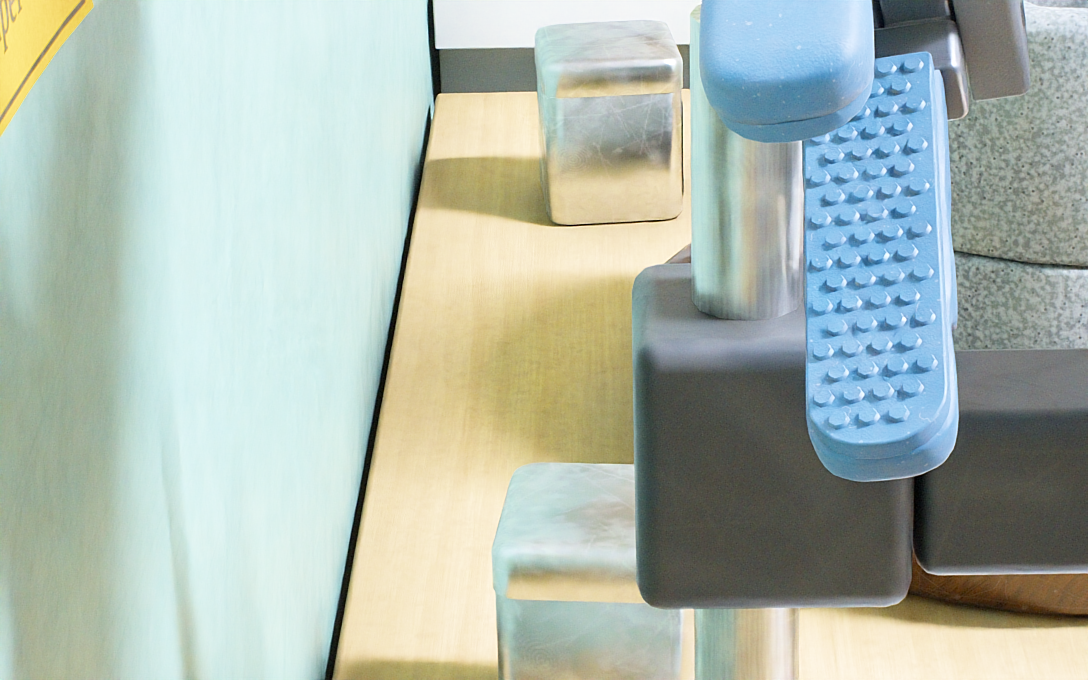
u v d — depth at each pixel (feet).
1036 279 3.159
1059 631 3.098
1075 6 3.426
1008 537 2.013
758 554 2.001
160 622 2.039
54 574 1.673
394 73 4.133
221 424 2.355
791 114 1.121
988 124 3.112
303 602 2.909
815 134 1.130
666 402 1.955
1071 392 2.011
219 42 2.379
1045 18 3.049
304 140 2.984
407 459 3.535
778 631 2.086
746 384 1.948
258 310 2.598
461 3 4.801
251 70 2.577
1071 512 2.004
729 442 1.966
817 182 1.392
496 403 3.680
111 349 1.866
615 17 4.804
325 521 3.125
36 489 1.626
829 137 1.413
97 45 1.834
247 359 2.519
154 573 2.018
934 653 3.062
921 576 3.139
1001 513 2.005
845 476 1.312
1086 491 1.997
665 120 4.188
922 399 1.295
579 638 2.786
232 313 2.430
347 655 3.093
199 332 2.244
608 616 2.772
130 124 1.950
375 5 3.842
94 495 1.800
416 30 4.571
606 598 2.762
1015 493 1.999
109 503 1.850
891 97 1.419
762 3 1.136
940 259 1.345
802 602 2.018
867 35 1.126
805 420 1.958
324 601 3.103
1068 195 3.111
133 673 1.928
